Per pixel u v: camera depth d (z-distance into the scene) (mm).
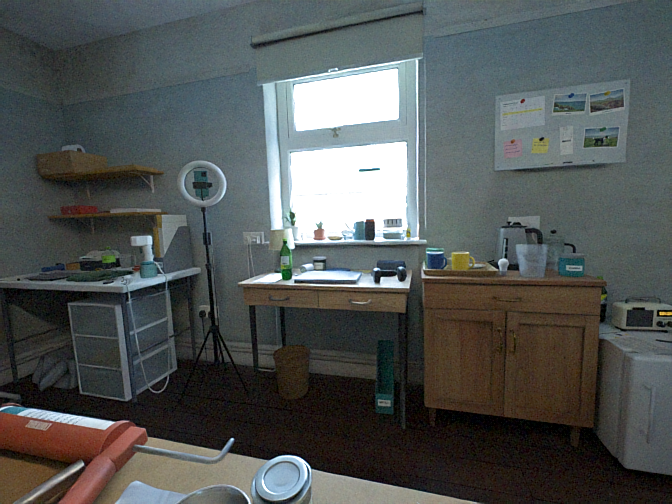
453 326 1363
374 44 1694
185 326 2296
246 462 399
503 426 1466
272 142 2036
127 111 2210
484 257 1688
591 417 1251
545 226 1593
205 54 1993
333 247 1914
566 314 1233
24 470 398
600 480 1157
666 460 1115
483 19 1546
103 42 2195
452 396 1400
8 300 2051
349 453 1330
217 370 2116
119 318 1738
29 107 2168
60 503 318
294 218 2022
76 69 2288
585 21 1450
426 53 1647
